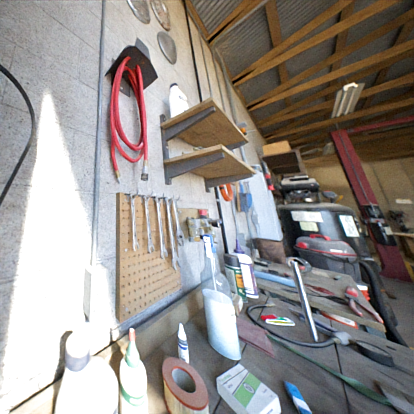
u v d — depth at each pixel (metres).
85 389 0.188
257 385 0.323
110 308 0.403
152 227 0.535
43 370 0.292
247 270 0.713
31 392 0.275
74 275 0.362
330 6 1.894
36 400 0.256
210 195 0.993
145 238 0.503
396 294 2.288
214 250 0.489
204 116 0.584
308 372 0.377
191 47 1.316
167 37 0.959
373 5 1.606
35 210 0.338
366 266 1.255
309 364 0.397
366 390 0.339
